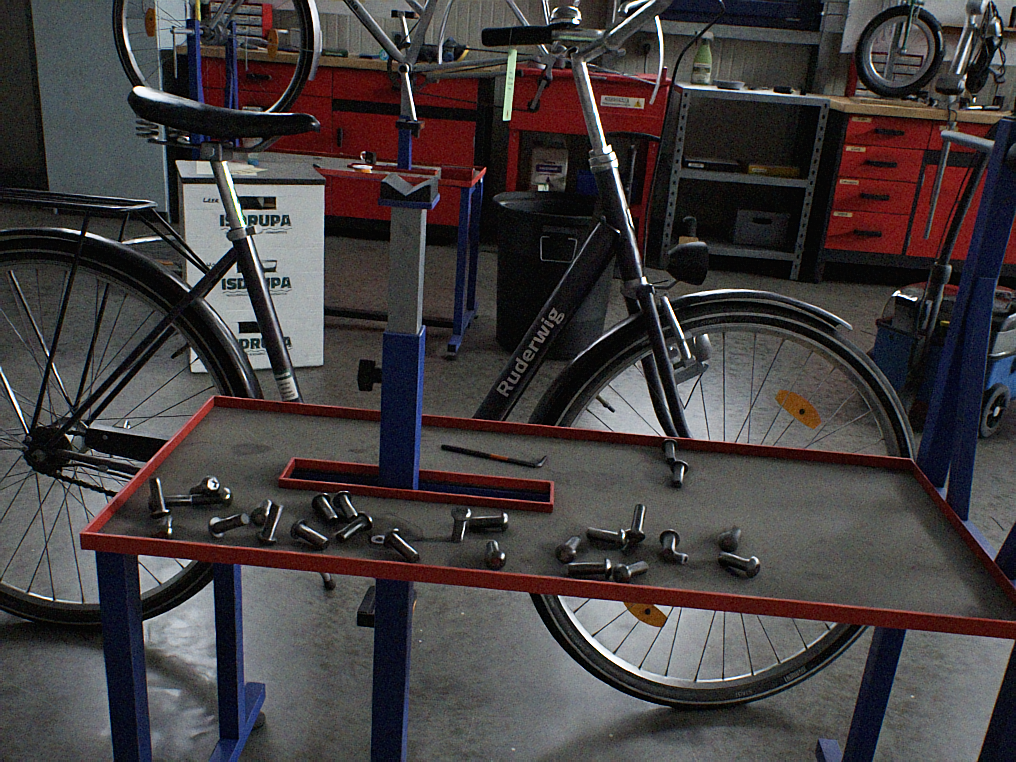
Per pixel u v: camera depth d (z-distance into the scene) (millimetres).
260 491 1037
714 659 1746
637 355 1480
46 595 1784
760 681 1615
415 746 1483
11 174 5478
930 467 1172
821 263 4541
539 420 1460
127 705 987
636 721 1573
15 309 3350
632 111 4408
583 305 3194
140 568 1890
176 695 1553
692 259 1449
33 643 1650
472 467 1130
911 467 1207
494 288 4077
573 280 1457
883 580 955
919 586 949
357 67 4436
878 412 1568
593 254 1444
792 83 5046
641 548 980
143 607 1663
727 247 4597
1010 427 2964
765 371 3302
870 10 4743
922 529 1064
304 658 1665
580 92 1401
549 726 1547
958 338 1114
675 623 1844
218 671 1346
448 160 4578
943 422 1151
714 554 979
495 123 5214
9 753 1410
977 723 1630
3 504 2085
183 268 2962
